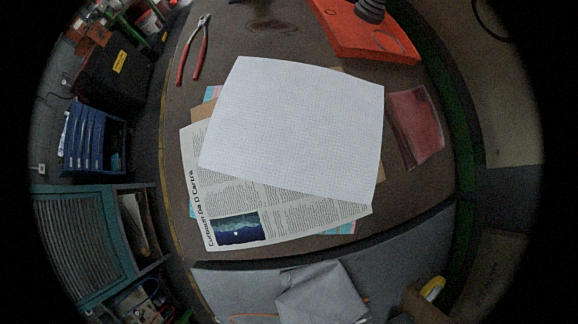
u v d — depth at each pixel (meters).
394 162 0.220
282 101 0.221
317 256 0.226
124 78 0.754
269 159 0.213
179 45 0.244
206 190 0.211
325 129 0.217
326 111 0.220
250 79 0.227
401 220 0.211
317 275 0.187
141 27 0.810
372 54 0.218
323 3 0.250
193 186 0.212
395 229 0.235
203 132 0.218
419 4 0.130
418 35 0.208
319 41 0.240
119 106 0.899
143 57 0.944
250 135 0.217
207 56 0.238
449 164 0.219
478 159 0.151
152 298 0.738
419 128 0.215
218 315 0.192
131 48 0.721
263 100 0.222
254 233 0.205
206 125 0.219
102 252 0.338
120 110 0.963
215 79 0.232
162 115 1.139
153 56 1.127
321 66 0.234
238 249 0.209
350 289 0.176
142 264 0.956
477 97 0.114
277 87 0.224
